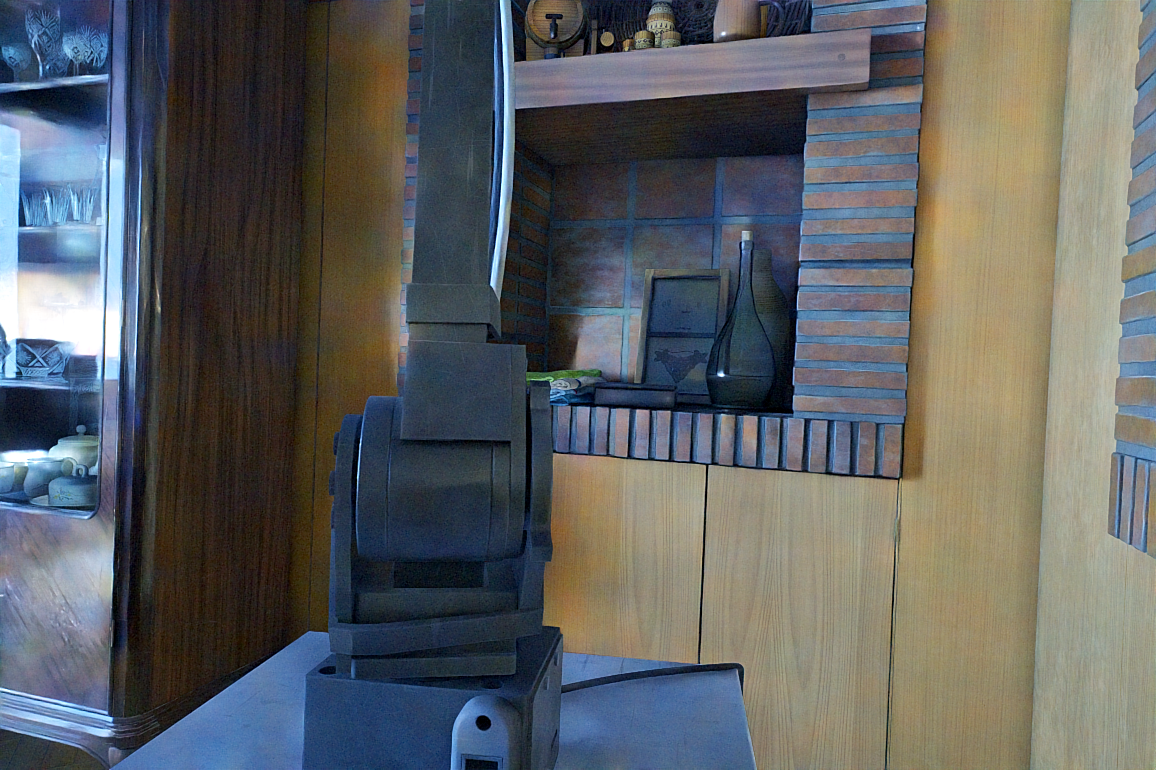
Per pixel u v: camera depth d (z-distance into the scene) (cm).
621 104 159.0
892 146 145.0
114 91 147.6
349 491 29.6
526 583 31.7
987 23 141.9
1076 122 130.0
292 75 182.0
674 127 172.4
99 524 149.5
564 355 208.3
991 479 142.0
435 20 35.2
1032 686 140.2
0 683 158.0
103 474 149.2
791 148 184.6
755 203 192.2
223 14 161.8
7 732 195.3
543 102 162.5
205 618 164.4
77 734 149.9
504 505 29.8
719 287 191.9
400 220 180.8
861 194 146.7
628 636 164.0
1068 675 119.9
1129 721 95.1
